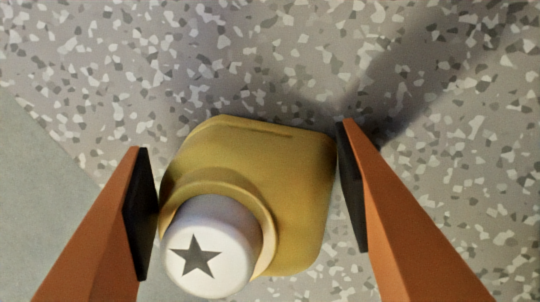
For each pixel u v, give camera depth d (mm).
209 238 160
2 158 1331
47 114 203
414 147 188
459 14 171
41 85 200
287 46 182
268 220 168
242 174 171
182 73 191
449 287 112
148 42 189
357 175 154
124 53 191
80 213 1352
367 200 150
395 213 135
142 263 159
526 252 195
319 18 178
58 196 1344
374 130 188
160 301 1406
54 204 1354
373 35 177
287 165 174
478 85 178
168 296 1397
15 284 1454
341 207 199
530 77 175
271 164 173
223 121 188
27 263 1426
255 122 190
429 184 191
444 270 116
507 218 191
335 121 189
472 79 177
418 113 184
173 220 164
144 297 1409
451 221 195
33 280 1441
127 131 201
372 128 188
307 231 177
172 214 172
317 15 178
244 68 187
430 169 189
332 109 187
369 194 145
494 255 197
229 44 185
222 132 182
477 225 194
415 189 193
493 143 183
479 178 188
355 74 182
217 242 160
